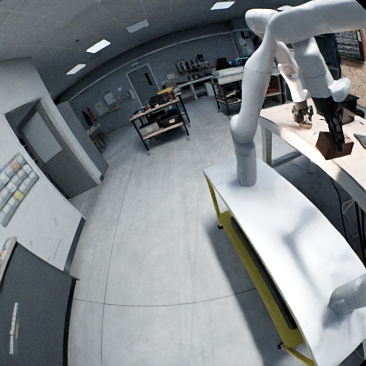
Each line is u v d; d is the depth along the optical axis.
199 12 2.432
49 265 1.054
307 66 0.171
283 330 0.422
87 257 1.559
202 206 1.572
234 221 0.965
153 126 2.676
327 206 0.967
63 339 0.691
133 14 1.732
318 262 0.323
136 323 0.871
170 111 3.191
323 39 2.885
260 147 1.924
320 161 0.496
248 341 0.559
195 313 0.842
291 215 0.493
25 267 0.779
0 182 0.876
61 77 3.129
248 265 0.803
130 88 5.314
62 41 1.417
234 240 0.965
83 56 2.720
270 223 0.513
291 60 0.369
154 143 3.292
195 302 0.907
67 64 2.561
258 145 1.971
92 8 0.974
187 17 2.700
